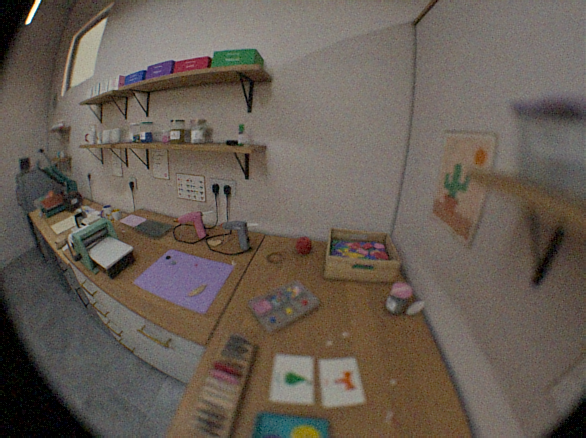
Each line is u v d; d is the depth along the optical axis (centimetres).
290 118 91.0
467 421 14.4
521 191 14.5
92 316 54.7
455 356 32.9
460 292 41.5
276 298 59.7
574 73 11.0
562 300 11.9
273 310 55.6
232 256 80.5
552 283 15.5
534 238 17.0
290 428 19.5
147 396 38.0
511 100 29.5
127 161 97.2
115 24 68.8
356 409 25.1
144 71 68.1
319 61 83.9
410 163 89.0
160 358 50.0
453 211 52.2
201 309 48.7
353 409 25.1
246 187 99.7
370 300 63.4
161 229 87.9
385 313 57.0
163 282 54.0
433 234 62.5
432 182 67.6
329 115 90.3
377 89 86.5
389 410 23.8
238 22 78.0
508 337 20.3
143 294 45.0
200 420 15.5
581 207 6.7
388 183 97.6
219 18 76.8
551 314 13.0
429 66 68.4
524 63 22.9
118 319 44.8
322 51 82.6
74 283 45.8
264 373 33.4
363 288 69.9
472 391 20.4
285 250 91.6
